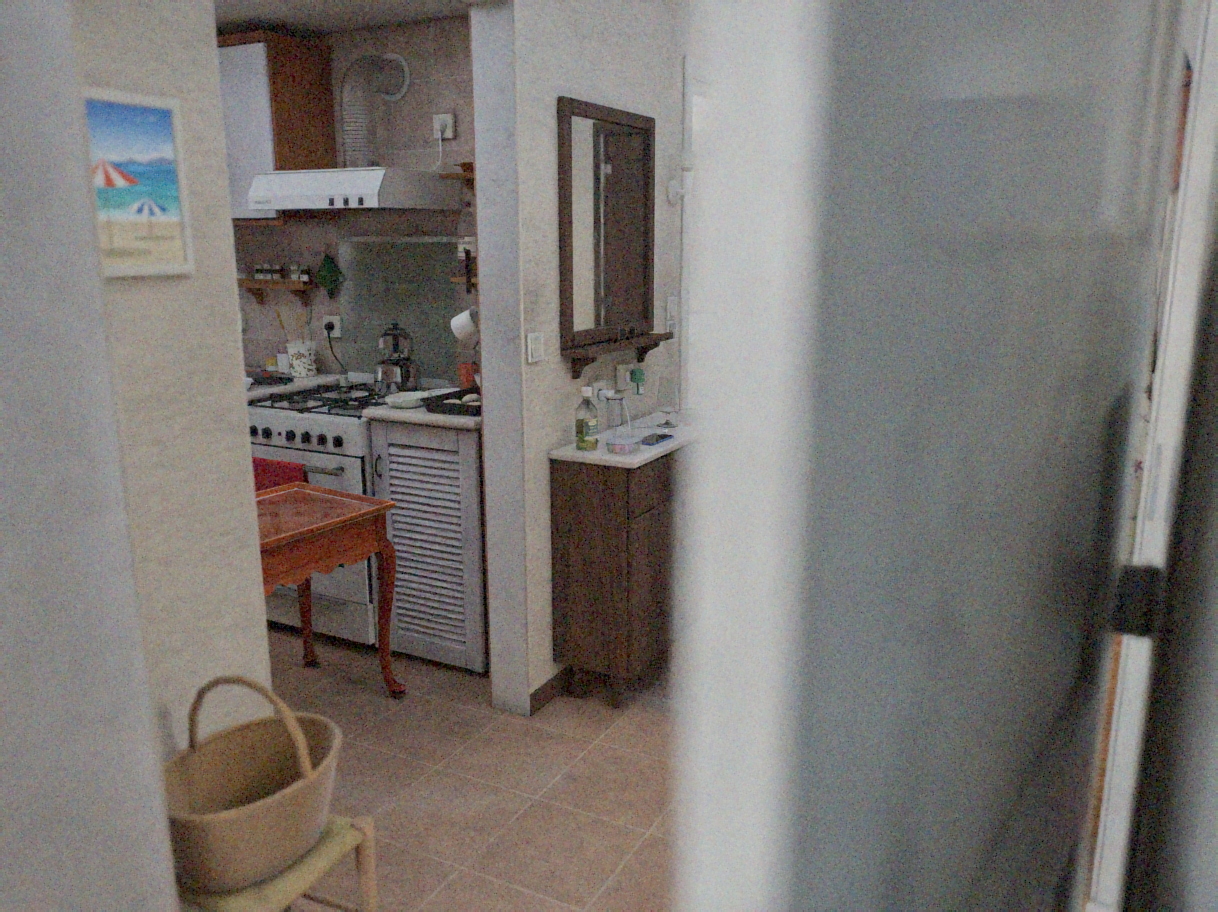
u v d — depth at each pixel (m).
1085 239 0.703
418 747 2.859
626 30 3.136
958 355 0.454
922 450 0.426
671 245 3.611
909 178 0.367
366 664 3.412
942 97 0.439
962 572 0.569
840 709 0.379
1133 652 2.044
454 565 3.250
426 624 3.361
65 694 1.374
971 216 0.502
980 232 0.472
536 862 2.334
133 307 1.682
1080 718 1.006
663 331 3.627
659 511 3.056
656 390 3.626
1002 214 0.552
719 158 0.308
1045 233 0.591
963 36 0.453
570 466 2.955
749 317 0.312
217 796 1.868
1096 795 2.414
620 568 2.944
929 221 0.407
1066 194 0.691
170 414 1.770
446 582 3.288
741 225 0.308
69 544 1.356
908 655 0.498
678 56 3.497
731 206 0.308
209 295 1.819
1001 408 0.539
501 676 3.064
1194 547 0.893
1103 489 1.020
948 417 0.453
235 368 1.890
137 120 1.637
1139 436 2.339
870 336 0.354
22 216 1.253
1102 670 1.108
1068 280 0.651
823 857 0.385
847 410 0.344
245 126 3.621
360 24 3.629
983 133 0.500
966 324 0.458
